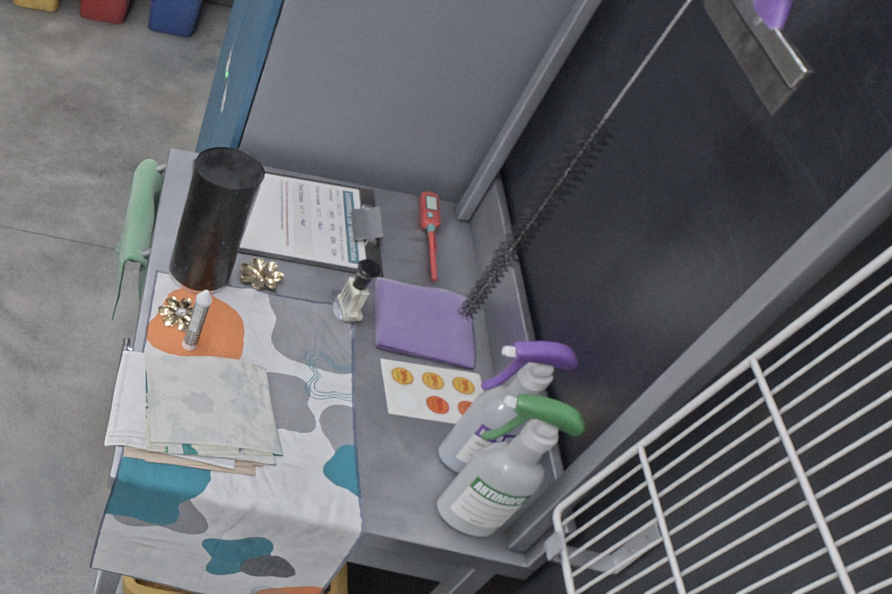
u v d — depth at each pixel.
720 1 0.844
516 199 1.395
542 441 0.982
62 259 2.549
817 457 0.721
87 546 1.969
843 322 0.723
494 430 1.021
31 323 2.380
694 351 0.837
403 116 1.489
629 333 1.017
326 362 1.285
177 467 1.146
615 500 0.978
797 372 0.760
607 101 1.177
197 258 1.301
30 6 3.417
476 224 1.488
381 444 1.201
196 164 1.252
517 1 1.313
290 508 1.117
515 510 1.069
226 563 1.228
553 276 1.224
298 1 1.378
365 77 1.450
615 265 1.076
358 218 1.483
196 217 1.257
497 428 1.019
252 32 1.626
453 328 1.337
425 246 1.472
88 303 2.446
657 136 1.044
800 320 0.728
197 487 1.125
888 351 0.676
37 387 2.243
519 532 1.090
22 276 2.491
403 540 1.109
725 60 0.947
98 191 2.757
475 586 1.192
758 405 0.797
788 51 0.738
